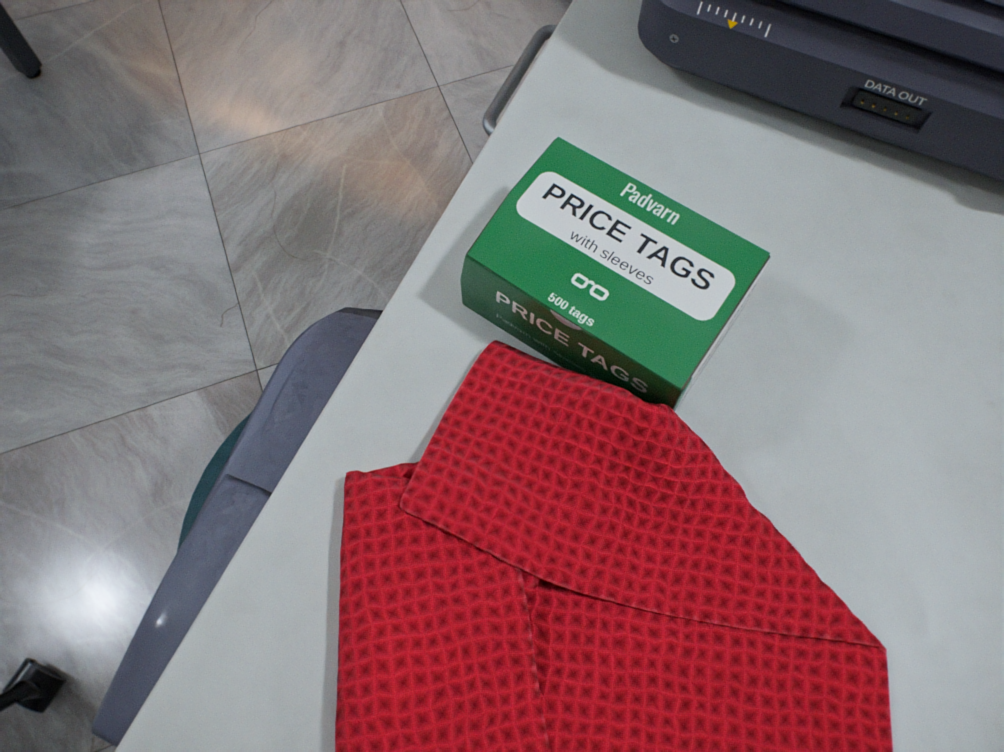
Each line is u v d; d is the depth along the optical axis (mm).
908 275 458
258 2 1611
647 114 508
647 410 375
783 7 447
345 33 1575
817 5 430
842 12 427
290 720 359
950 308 448
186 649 372
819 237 468
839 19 436
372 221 1387
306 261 1353
